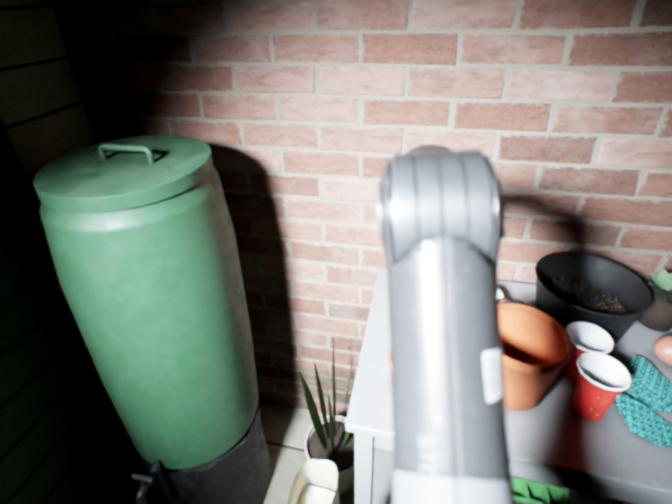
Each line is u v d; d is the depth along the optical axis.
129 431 1.074
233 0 0.993
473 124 0.997
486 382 0.307
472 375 0.305
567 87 0.914
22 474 1.093
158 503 1.283
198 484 1.163
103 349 0.891
